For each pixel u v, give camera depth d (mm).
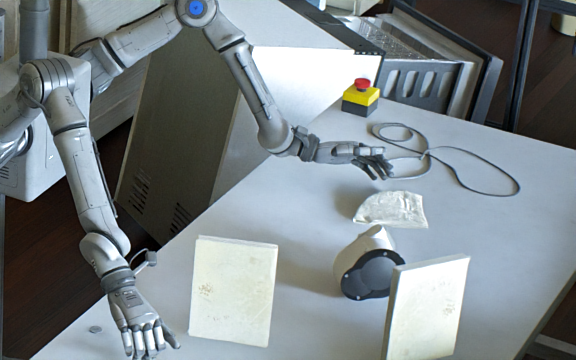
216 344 3065
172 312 3161
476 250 3408
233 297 3032
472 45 4711
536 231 3487
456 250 3405
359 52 4418
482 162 3773
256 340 3058
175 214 4887
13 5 5086
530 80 5990
